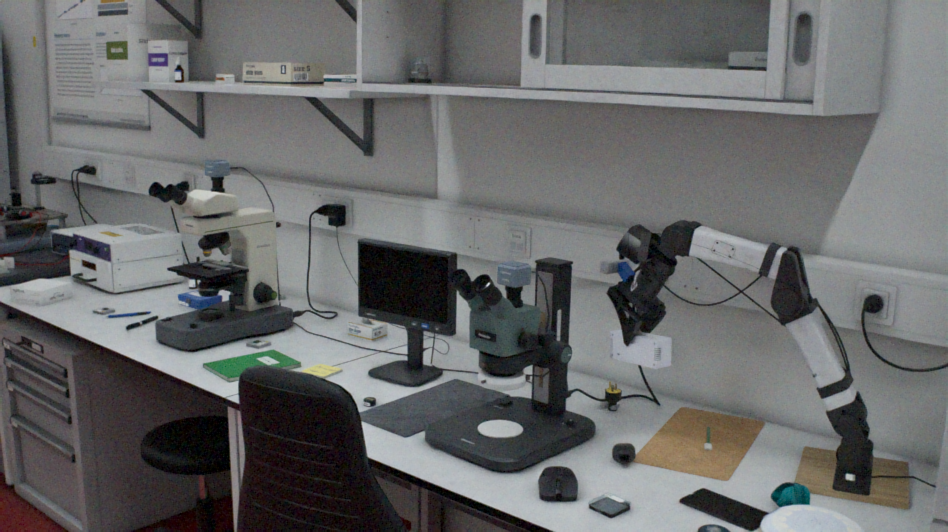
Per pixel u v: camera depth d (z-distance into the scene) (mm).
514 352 1902
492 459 1842
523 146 2489
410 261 2329
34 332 3048
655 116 2222
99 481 2949
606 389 2200
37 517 3139
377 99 2817
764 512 1680
